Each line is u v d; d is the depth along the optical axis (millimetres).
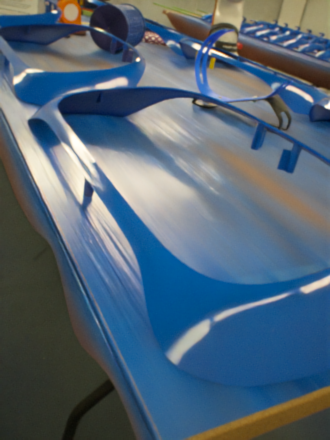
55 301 1353
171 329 241
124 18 970
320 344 249
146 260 270
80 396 1076
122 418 1044
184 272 255
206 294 244
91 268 296
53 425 998
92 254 310
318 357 248
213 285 247
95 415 1038
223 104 524
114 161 464
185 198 416
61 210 356
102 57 954
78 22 1312
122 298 275
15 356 1146
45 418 1009
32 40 944
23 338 1203
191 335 236
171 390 221
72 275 301
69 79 600
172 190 426
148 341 247
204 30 2194
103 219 355
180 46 1082
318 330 248
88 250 314
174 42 1161
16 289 1369
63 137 422
